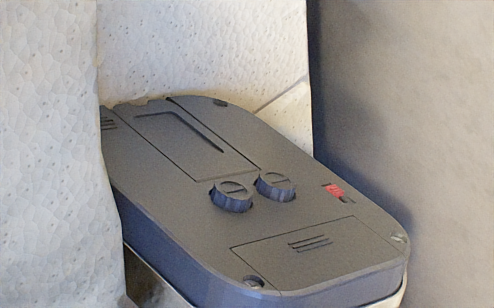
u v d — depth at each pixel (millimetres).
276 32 375
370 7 422
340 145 484
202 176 306
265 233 288
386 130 451
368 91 449
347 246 294
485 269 441
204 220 285
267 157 328
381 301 295
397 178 461
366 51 437
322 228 299
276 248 283
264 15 366
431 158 436
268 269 273
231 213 292
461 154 419
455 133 416
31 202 239
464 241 444
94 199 253
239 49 365
